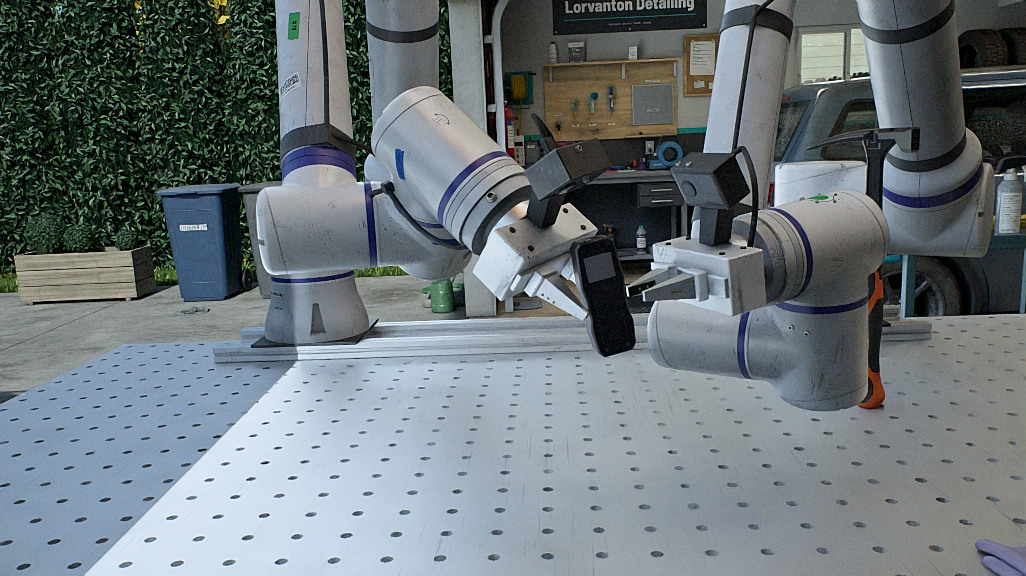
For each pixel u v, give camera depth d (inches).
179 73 332.62
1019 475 35.57
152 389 54.63
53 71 334.36
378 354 59.98
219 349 60.44
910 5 41.53
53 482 39.70
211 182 340.23
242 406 50.12
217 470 40.25
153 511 35.96
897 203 52.42
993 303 155.87
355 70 331.96
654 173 263.29
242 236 349.12
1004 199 91.95
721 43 41.05
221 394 52.79
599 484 36.62
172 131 327.75
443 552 31.21
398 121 32.66
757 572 28.79
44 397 53.94
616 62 272.20
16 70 335.08
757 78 39.37
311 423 46.46
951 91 45.98
